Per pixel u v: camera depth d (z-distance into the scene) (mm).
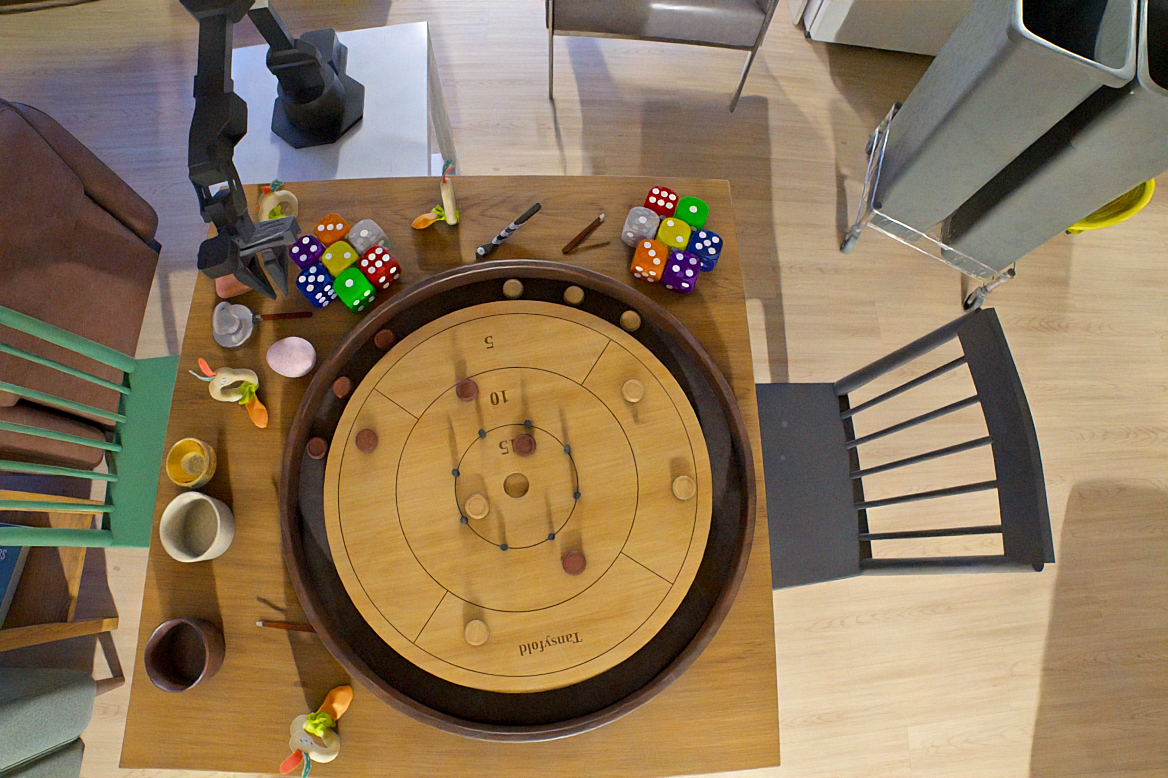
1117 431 1661
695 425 808
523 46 2006
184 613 710
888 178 1553
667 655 727
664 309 842
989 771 1332
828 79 2046
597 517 762
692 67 2015
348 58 1174
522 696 701
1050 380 1705
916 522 1540
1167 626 1471
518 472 776
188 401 803
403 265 889
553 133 1881
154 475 1034
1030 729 1368
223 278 840
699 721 708
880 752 1341
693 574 745
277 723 675
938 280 1793
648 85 1973
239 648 702
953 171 1362
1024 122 1143
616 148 1875
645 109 1936
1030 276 1827
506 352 826
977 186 1373
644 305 845
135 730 658
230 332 816
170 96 1880
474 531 747
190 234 1704
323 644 713
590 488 774
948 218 1688
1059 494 1584
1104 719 1383
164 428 1065
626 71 1989
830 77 2050
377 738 680
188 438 738
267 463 783
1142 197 1588
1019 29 978
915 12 1875
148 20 1999
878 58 2108
